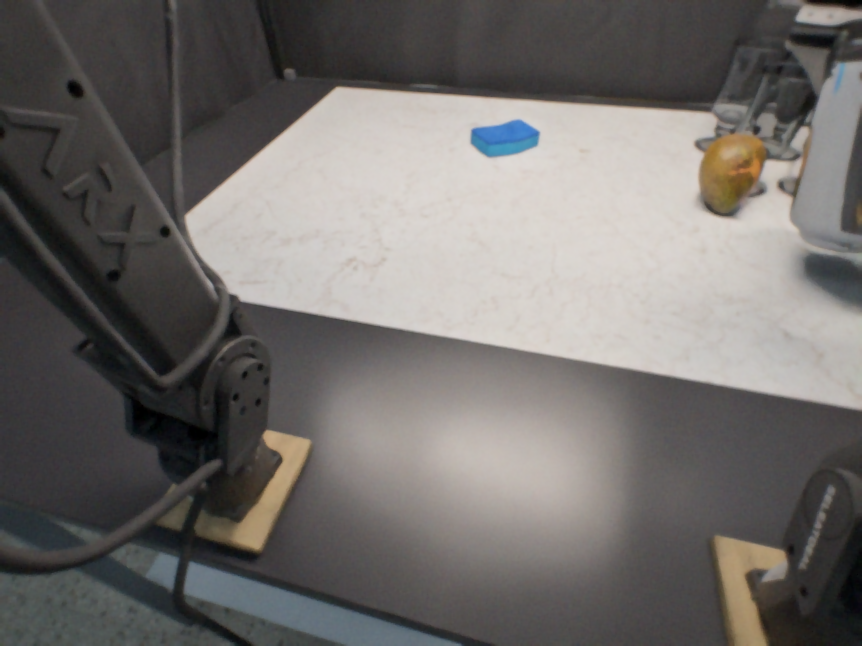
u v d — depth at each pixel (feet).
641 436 1.193
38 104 0.464
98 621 3.338
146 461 1.167
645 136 2.538
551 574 0.962
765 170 2.226
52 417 1.269
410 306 1.567
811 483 0.728
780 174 2.194
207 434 0.979
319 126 2.727
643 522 1.035
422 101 3.000
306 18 3.111
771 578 0.850
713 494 1.079
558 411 1.253
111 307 0.605
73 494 1.108
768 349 1.398
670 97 2.894
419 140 2.556
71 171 0.509
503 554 0.992
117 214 0.571
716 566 0.953
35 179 0.478
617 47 2.779
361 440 1.199
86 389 1.338
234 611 3.366
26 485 1.127
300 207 2.056
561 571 0.966
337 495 1.093
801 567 0.716
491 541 1.011
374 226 1.932
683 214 1.955
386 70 3.229
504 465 1.141
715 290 1.598
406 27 2.997
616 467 1.132
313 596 0.977
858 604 0.695
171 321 0.694
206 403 0.804
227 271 1.727
